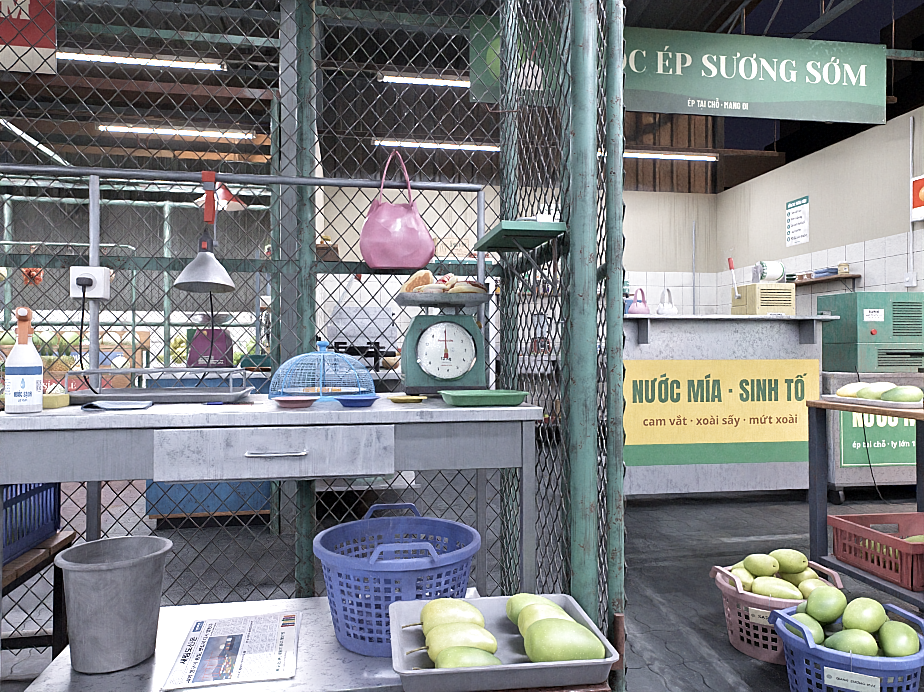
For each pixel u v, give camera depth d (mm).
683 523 3603
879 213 5130
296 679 1544
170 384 3500
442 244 6356
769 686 1865
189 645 1715
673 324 3900
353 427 1491
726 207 7166
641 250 7206
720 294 7272
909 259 4858
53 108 9130
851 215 5409
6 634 1974
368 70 4502
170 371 1732
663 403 3885
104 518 3741
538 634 1223
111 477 1425
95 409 1491
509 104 2211
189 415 1432
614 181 1499
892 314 4072
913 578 1971
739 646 2074
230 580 2717
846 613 1704
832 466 4005
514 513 2033
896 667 1586
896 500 4186
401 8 7165
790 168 6145
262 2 7036
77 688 1515
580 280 1501
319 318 5556
